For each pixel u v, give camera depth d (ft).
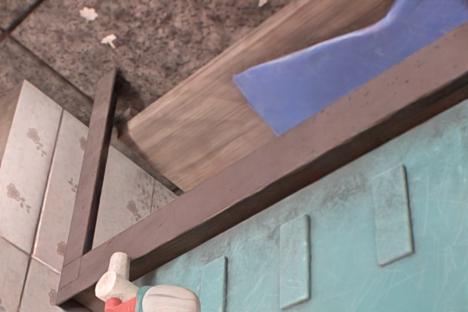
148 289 0.574
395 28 2.518
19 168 3.014
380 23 2.518
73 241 2.697
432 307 1.611
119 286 2.224
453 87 1.811
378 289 1.739
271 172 2.060
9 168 2.979
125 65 3.112
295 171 2.071
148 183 3.510
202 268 2.222
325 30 2.612
